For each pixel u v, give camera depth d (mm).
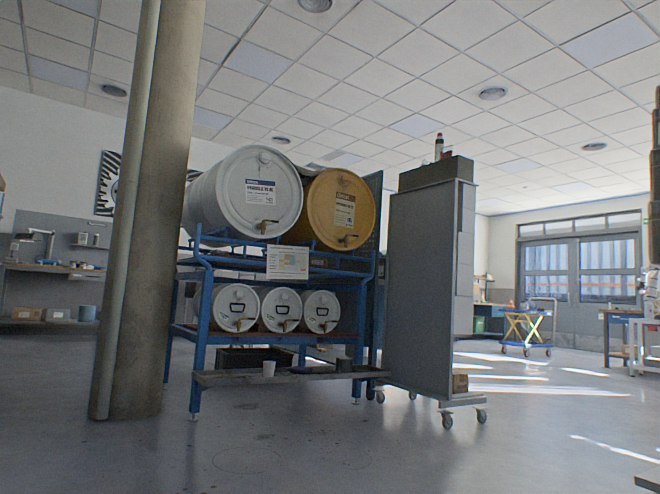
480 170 7390
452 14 3513
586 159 6545
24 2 3741
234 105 5489
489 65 4208
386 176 8107
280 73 4612
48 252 5543
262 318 2525
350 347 3985
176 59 2500
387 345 3006
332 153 7019
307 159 7427
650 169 1610
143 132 2367
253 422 2337
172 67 2482
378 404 2945
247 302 2490
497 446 2213
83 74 4941
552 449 2228
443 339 2585
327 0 3429
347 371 2621
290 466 1766
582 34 3659
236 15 3711
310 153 7109
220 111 5700
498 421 2714
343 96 5046
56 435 1945
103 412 2159
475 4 3381
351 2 3452
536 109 5050
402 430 2377
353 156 7098
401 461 1908
